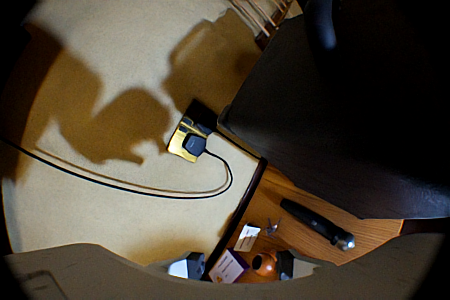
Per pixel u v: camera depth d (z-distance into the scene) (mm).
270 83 97
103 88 170
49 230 112
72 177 159
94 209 194
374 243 123
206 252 429
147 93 227
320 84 59
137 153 242
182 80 263
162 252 315
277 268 63
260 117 92
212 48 280
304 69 72
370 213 88
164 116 260
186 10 205
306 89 66
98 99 170
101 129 187
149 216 279
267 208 396
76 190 166
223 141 367
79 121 155
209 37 266
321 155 63
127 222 245
